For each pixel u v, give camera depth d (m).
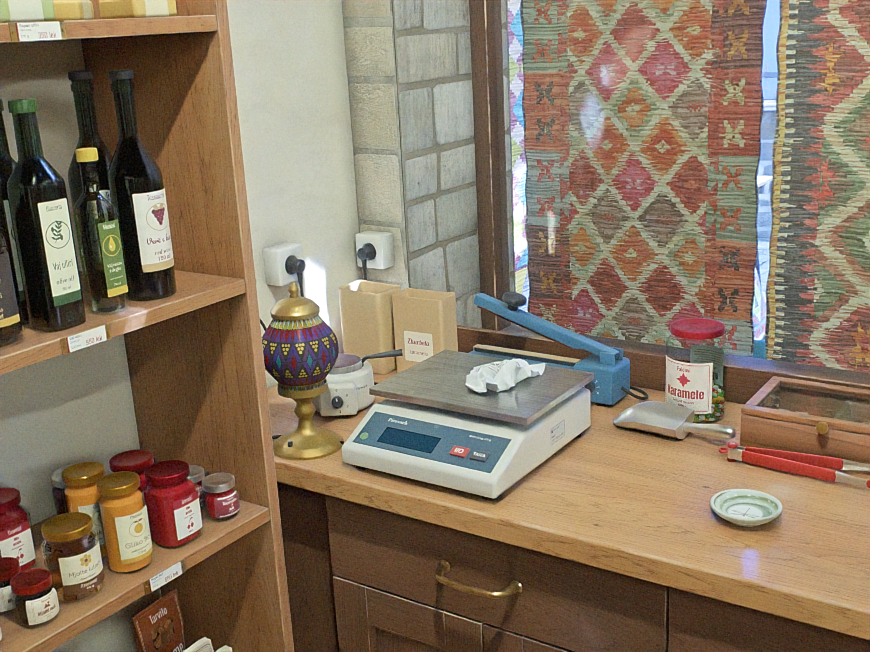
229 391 1.655
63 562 1.403
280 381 1.713
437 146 2.266
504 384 1.681
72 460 1.711
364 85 2.160
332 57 2.134
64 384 1.680
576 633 1.510
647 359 1.950
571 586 1.491
